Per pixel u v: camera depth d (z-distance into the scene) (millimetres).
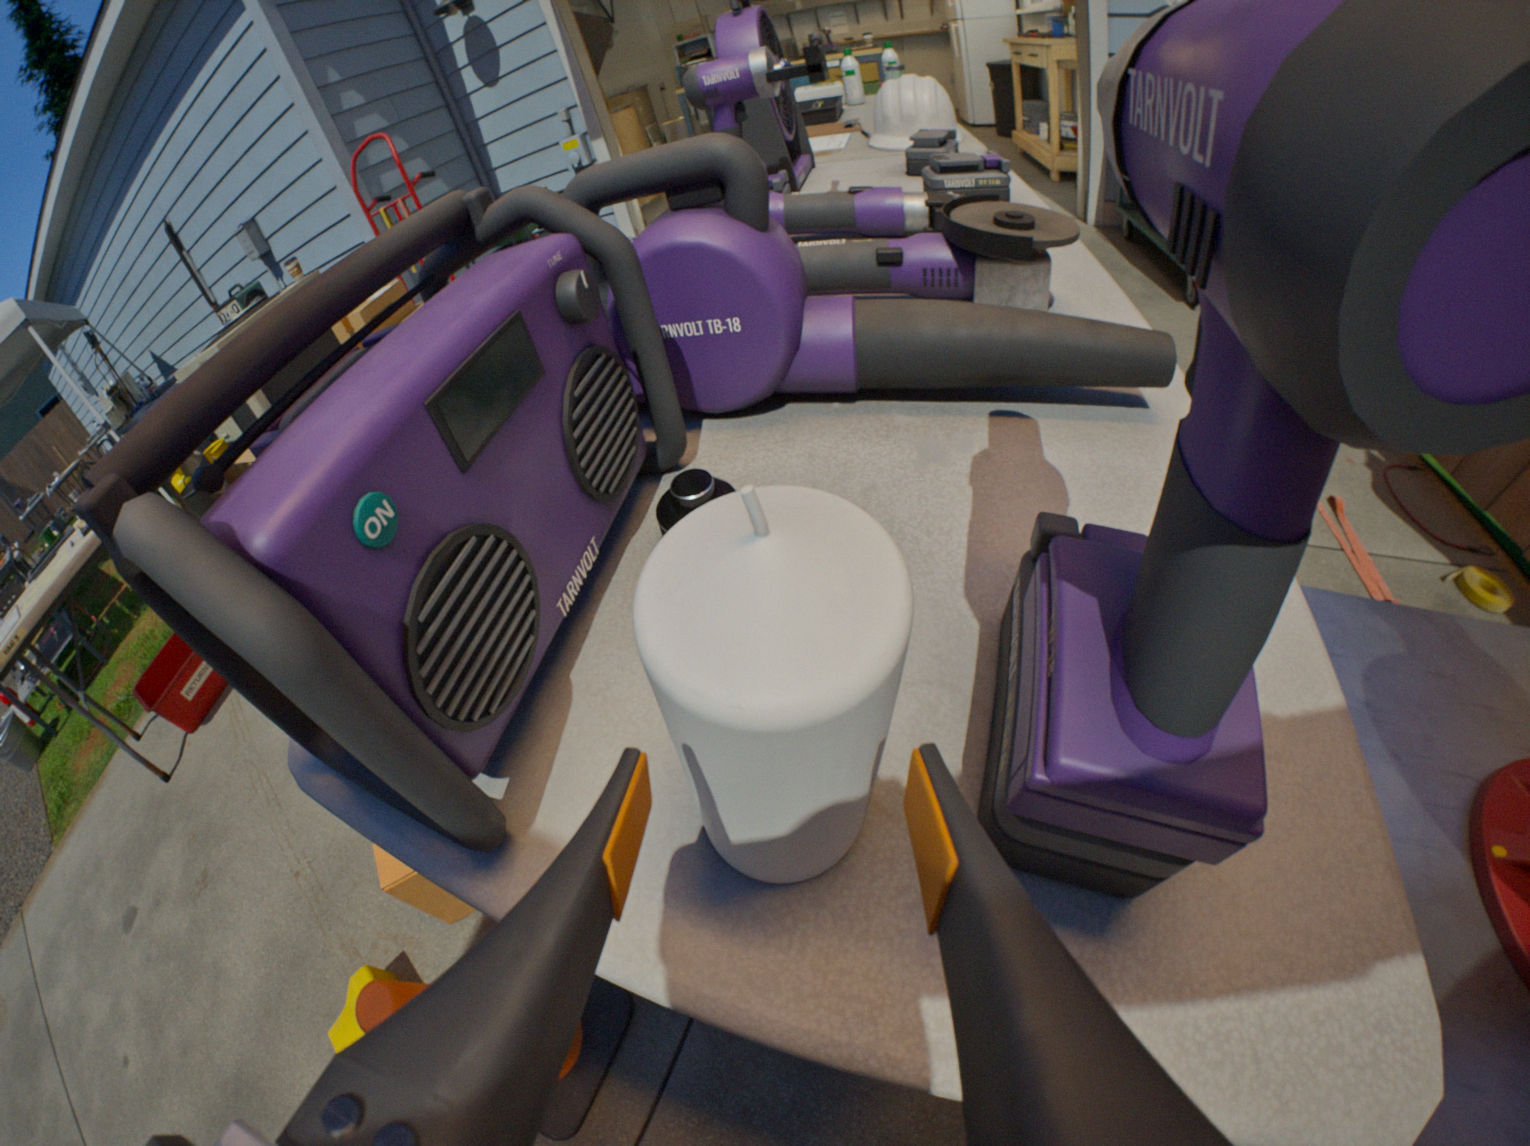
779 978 156
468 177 3218
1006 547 224
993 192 477
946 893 55
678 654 115
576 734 262
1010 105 2855
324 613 162
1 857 1700
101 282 4417
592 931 66
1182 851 81
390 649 184
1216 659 66
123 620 2776
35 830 1721
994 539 230
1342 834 65
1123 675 96
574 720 268
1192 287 1051
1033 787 107
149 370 5361
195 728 1677
